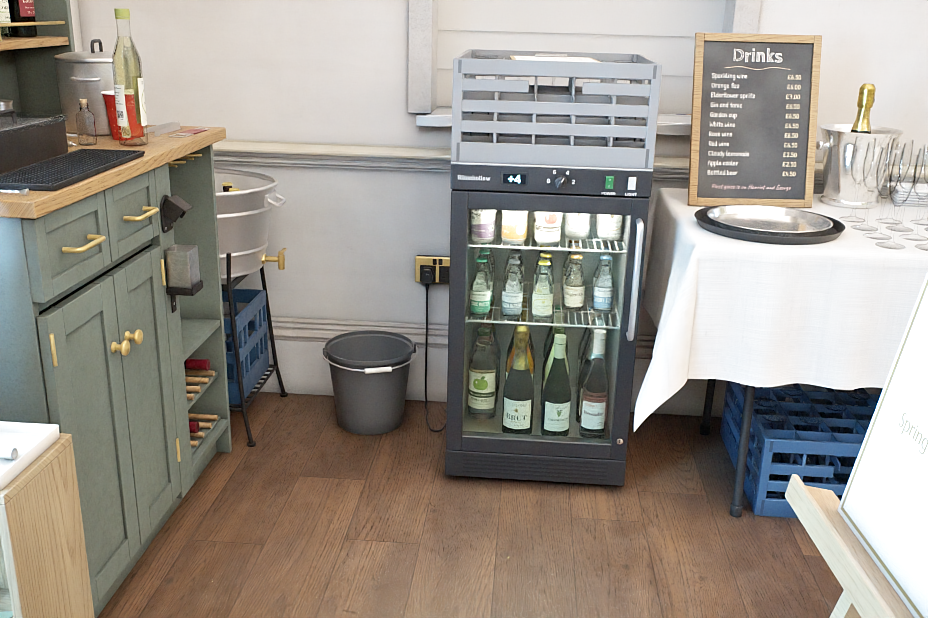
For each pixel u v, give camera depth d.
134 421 1.969
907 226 2.344
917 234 2.260
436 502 2.464
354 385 2.763
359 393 2.771
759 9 2.625
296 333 3.053
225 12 2.763
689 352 2.159
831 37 2.649
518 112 2.233
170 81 2.843
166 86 2.849
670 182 2.819
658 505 2.477
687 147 2.781
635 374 3.001
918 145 2.725
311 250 2.983
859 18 2.626
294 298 3.041
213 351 2.602
